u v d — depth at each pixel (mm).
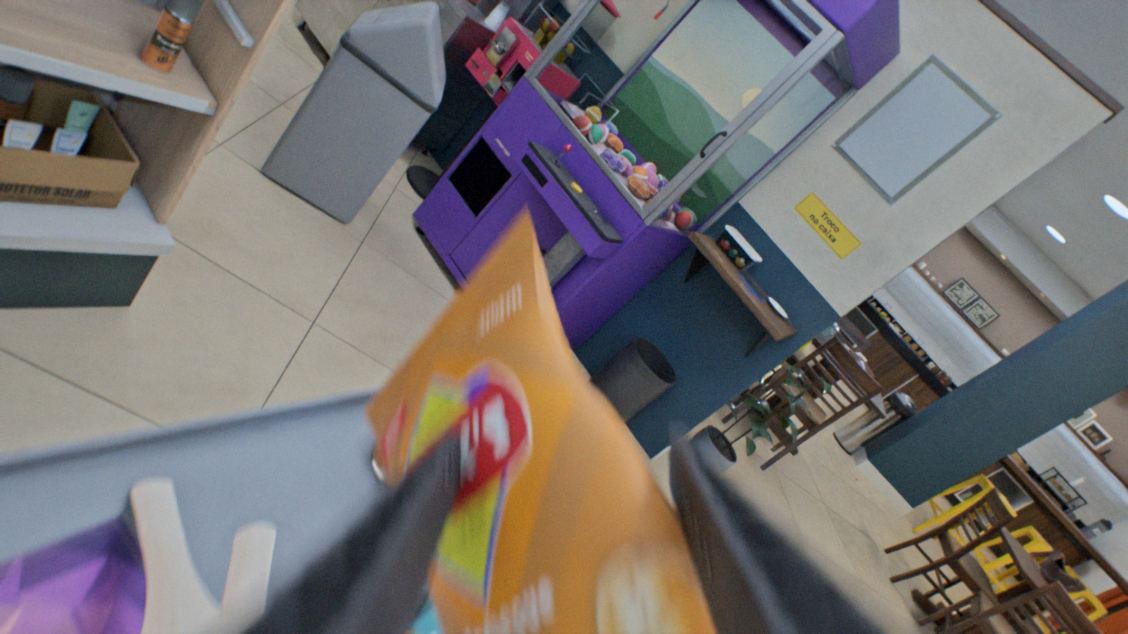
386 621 100
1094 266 5923
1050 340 5031
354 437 632
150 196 1444
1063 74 2125
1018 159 2197
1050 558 4169
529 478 157
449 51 2901
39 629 365
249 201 2133
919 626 4035
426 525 129
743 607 99
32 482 413
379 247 2516
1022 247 7299
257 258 1974
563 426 160
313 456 582
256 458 539
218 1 1246
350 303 2150
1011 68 2195
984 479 5496
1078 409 4997
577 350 3118
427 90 2149
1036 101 2165
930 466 5485
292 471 556
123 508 441
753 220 2661
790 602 98
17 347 1293
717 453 3036
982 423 5261
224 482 505
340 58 2058
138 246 1370
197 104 1256
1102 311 4818
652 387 2632
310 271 2114
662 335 2890
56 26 1099
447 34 2842
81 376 1345
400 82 2121
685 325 2833
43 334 1348
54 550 395
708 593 123
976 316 8060
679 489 155
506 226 2534
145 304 1576
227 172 2153
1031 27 3366
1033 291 7690
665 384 2631
